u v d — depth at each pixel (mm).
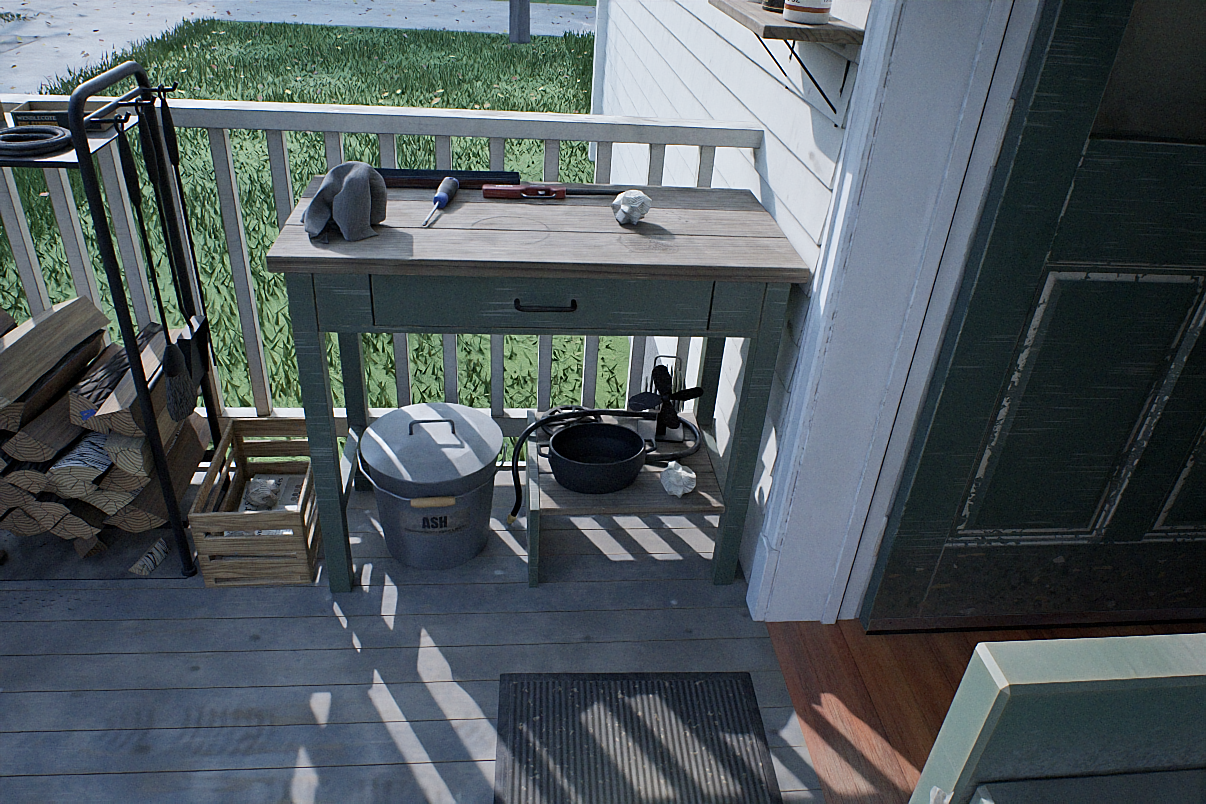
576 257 1466
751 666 1724
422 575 1883
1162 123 1417
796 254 1546
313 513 1975
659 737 1558
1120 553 1758
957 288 1446
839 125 1398
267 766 1461
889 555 1694
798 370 1558
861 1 1327
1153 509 1700
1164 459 1631
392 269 1421
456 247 1469
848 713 1638
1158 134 1427
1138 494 1674
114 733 1493
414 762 1488
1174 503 1708
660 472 1903
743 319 1568
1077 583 1794
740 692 1658
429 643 1720
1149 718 245
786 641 1787
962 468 1591
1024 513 1676
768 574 1758
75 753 1454
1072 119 1252
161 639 1681
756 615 1819
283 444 2050
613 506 1784
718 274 1483
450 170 1763
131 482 1666
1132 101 1392
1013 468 1610
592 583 1897
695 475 1836
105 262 1450
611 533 2047
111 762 1445
